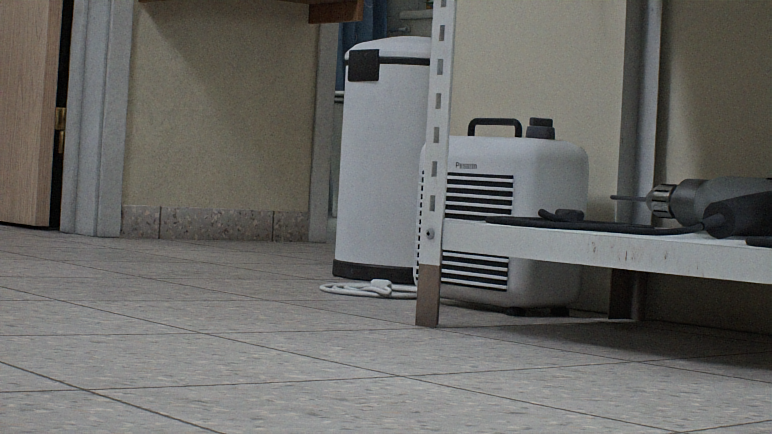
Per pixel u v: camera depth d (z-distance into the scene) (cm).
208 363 128.0
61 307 166.4
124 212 321.8
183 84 330.8
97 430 92.5
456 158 197.6
